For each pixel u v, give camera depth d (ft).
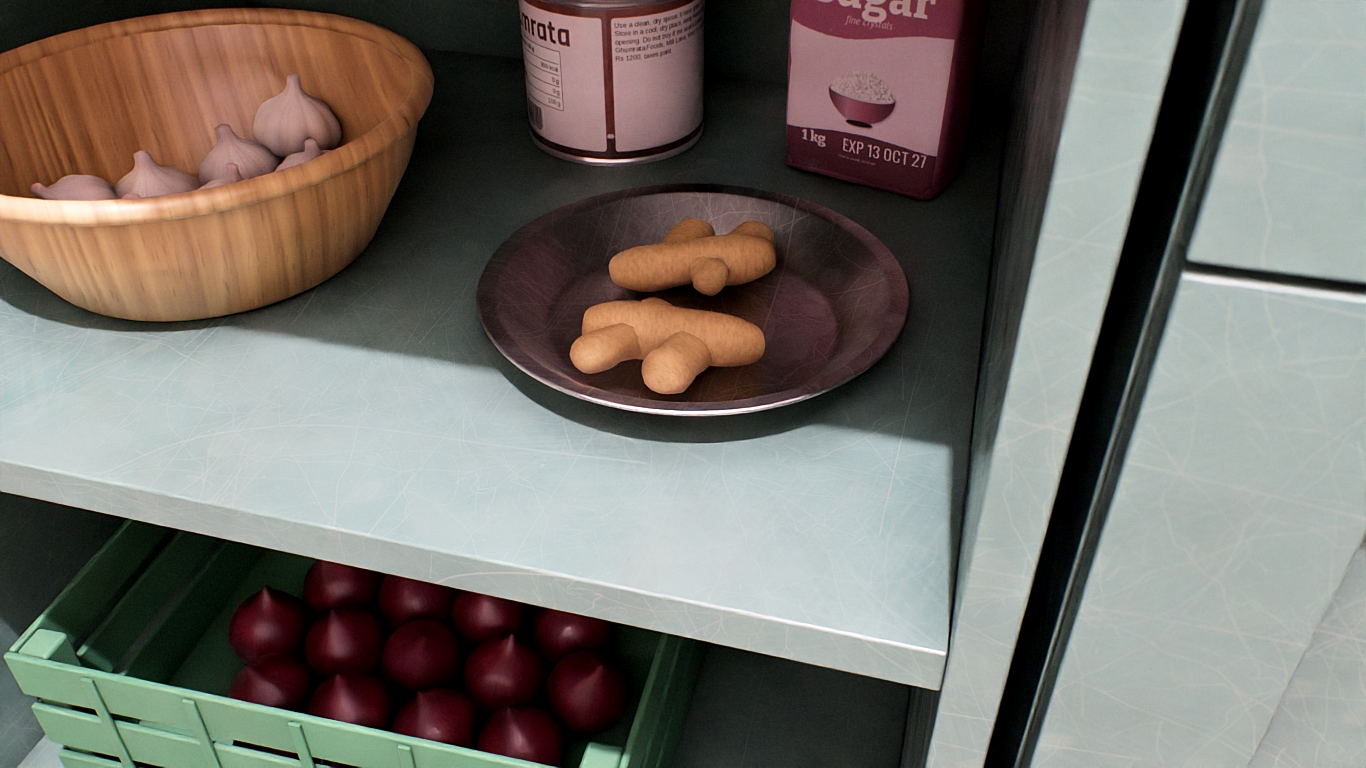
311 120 2.229
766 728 2.775
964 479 1.632
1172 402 1.054
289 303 2.011
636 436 1.711
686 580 1.476
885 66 2.176
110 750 2.445
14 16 2.349
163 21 2.309
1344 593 1.159
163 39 2.324
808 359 1.867
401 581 2.910
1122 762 1.356
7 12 2.331
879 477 1.635
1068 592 1.310
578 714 2.649
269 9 2.339
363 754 2.212
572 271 2.069
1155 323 1.062
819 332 1.930
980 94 2.689
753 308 1.983
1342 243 0.926
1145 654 1.246
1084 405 1.407
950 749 1.467
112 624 2.620
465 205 2.303
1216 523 1.120
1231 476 1.084
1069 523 1.368
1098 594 1.214
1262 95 0.876
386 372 1.844
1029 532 1.223
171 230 1.723
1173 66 1.161
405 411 1.762
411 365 1.859
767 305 1.998
